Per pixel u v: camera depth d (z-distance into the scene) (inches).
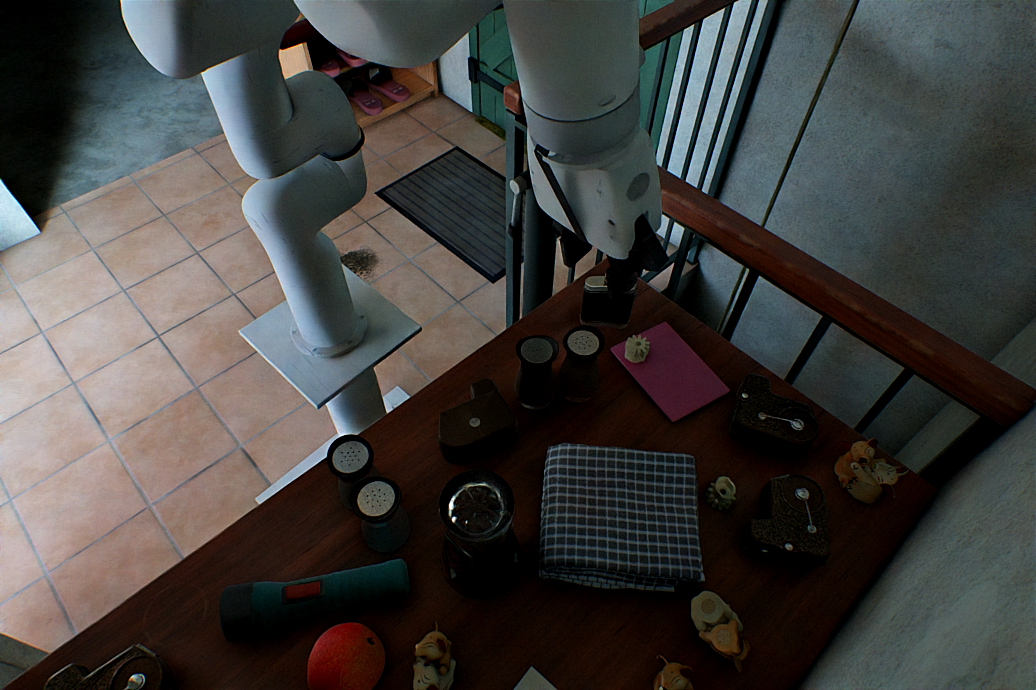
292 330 42.73
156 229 88.12
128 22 22.79
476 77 97.88
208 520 63.21
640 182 18.03
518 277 55.80
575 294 39.08
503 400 32.49
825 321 33.29
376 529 27.36
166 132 101.46
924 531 27.91
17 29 120.78
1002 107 50.54
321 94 31.31
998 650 12.75
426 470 32.03
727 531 30.18
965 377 28.53
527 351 31.34
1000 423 28.46
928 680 14.73
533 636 27.39
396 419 33.79
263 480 65.78
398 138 100.62
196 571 29.02
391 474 31.90
